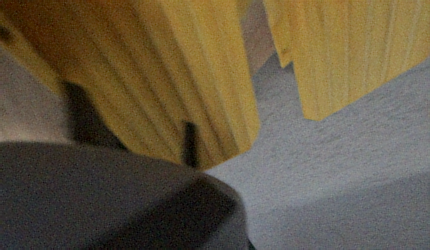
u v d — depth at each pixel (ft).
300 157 0.661
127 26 0.167
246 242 0.166
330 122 0.533
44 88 0.251
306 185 0.752
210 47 0.201
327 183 0.703
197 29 0.189
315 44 0.315
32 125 0.299
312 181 0.724
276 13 0.230
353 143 0.552
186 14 0.176
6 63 0.204
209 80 0.222
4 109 0.252
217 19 0.189
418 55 0.303
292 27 0.302
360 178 0.632
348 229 0.858
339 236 0.925
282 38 0.271
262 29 0.342
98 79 0.185
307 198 0.807
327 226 0.901
